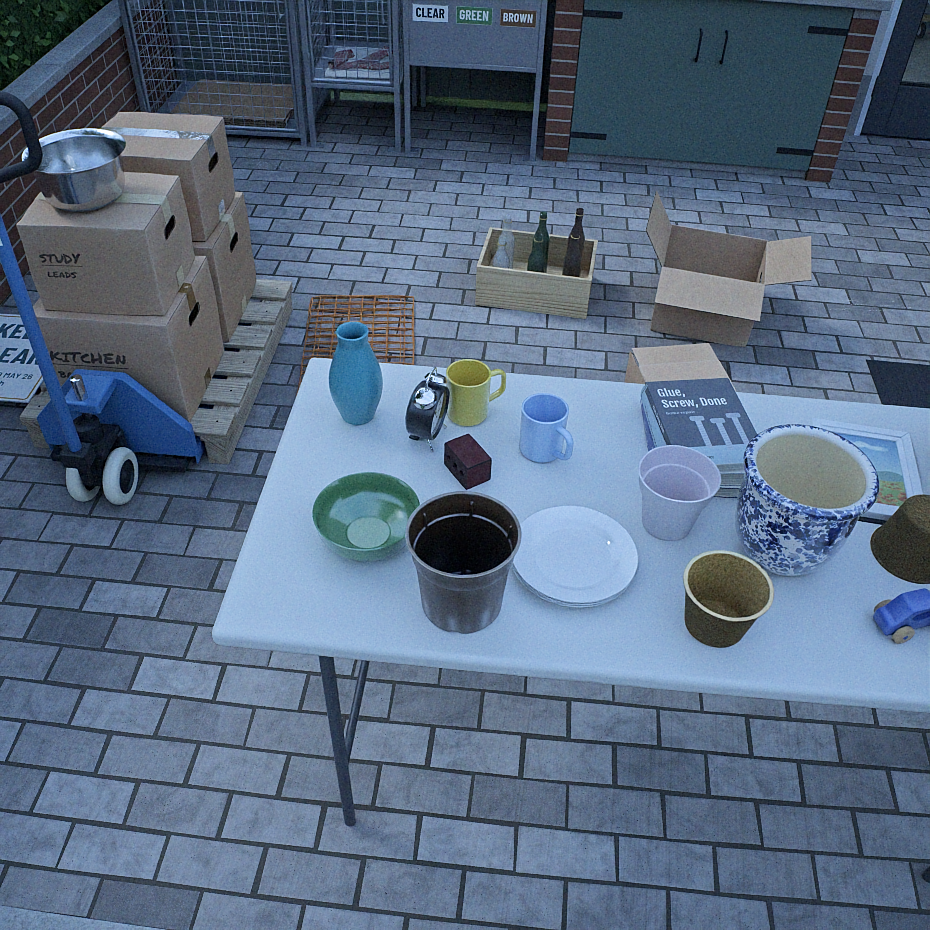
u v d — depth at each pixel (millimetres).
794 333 3181
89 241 2222
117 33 3870
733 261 3221
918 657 1321
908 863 1835
